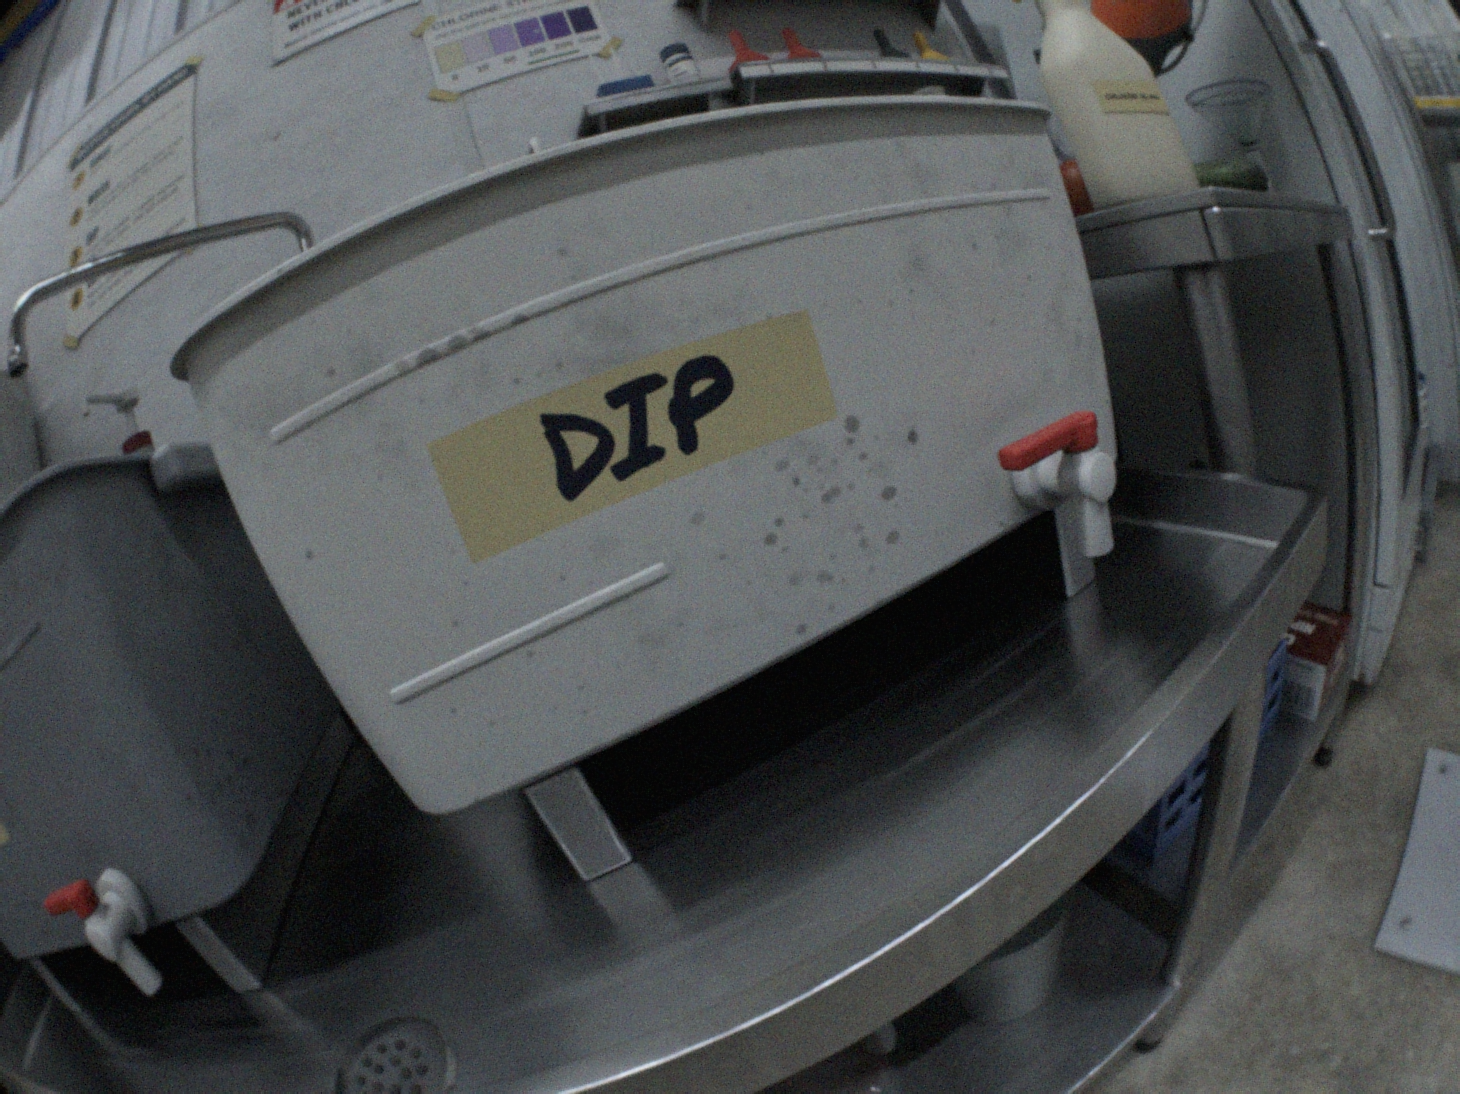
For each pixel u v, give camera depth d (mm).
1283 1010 364
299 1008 179
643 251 203
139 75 324
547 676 223
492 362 193
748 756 308
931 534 275
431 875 278
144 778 158
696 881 233
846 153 221
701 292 214
